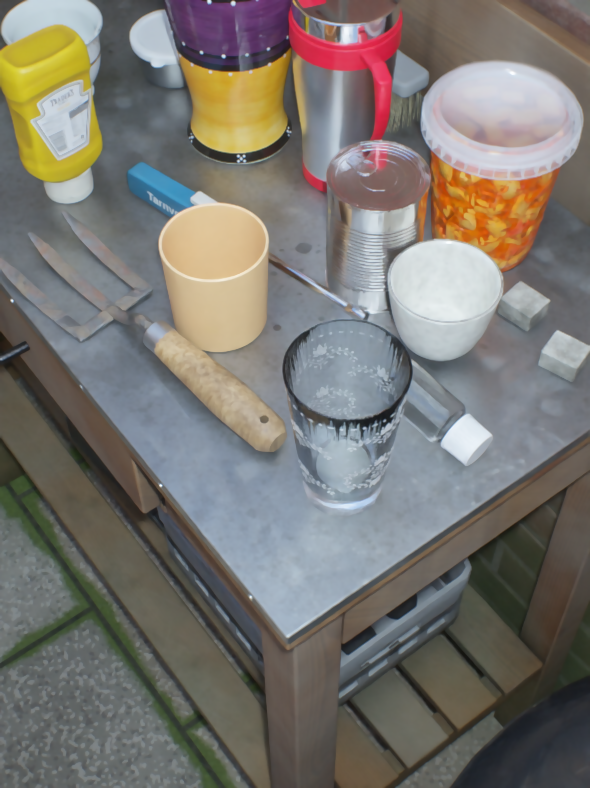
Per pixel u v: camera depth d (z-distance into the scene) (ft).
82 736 5.120
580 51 2.936
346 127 3.076
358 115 3.045
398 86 3.287
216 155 3.369
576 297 3.049
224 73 3.105
